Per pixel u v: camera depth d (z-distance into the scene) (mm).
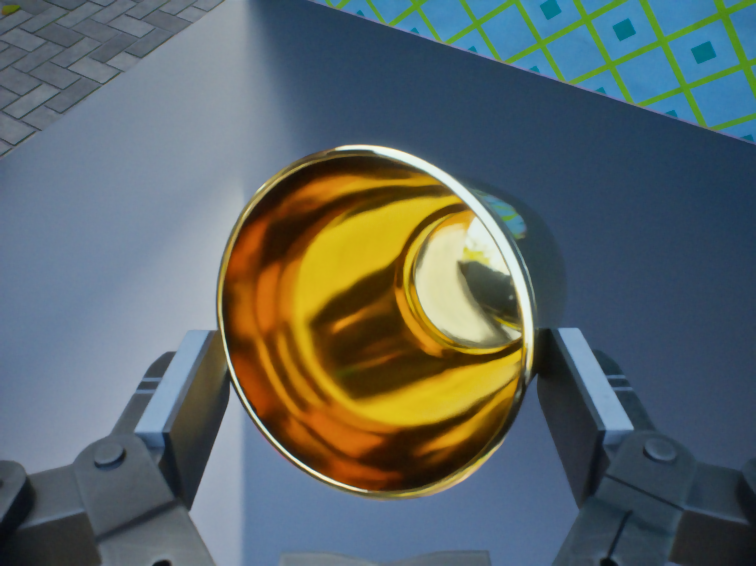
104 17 2485
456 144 778
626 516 81
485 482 515
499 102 832
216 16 958
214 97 833
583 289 639
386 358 197
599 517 81
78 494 97
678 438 540
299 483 513
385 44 915
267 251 151
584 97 840
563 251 671
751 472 94
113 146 770
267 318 158
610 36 777
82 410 551
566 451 123
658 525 85
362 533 489
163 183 730
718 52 724
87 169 744
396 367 196
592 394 113
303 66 879
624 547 76
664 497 90
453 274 215
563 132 794
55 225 688
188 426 115
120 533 79
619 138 788
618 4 742
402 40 922
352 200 165
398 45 914
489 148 774
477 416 158
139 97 831
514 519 497
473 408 169
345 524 493
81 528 96
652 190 730
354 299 197
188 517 81
